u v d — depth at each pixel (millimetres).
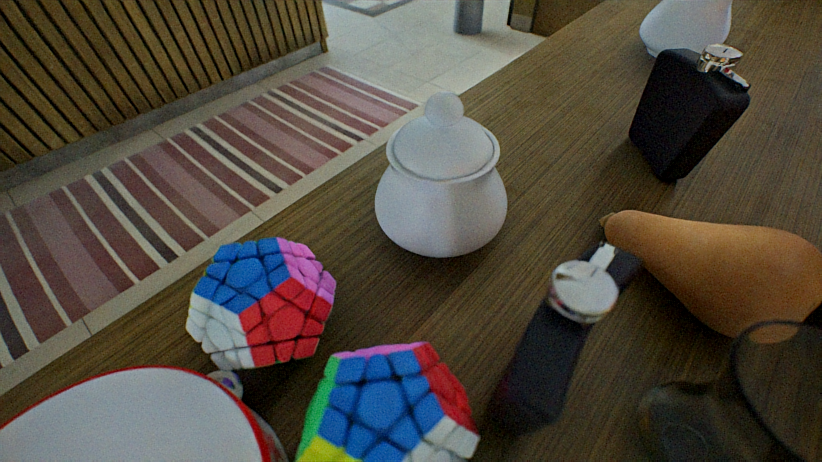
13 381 991
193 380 173
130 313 250
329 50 2337
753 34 512
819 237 273
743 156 338
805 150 340
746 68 448
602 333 229
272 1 1870
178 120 1842
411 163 213
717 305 198
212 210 1396
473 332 232
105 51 1486
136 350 232
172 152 1654
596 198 307
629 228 248
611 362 217
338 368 150
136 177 1544
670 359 217
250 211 1391
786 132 360
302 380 216
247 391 213
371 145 1640
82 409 166
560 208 301
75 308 1130
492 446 190
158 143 1705
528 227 289
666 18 435
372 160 351
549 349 135
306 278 194
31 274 1222
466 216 228
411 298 250
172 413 164
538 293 249
